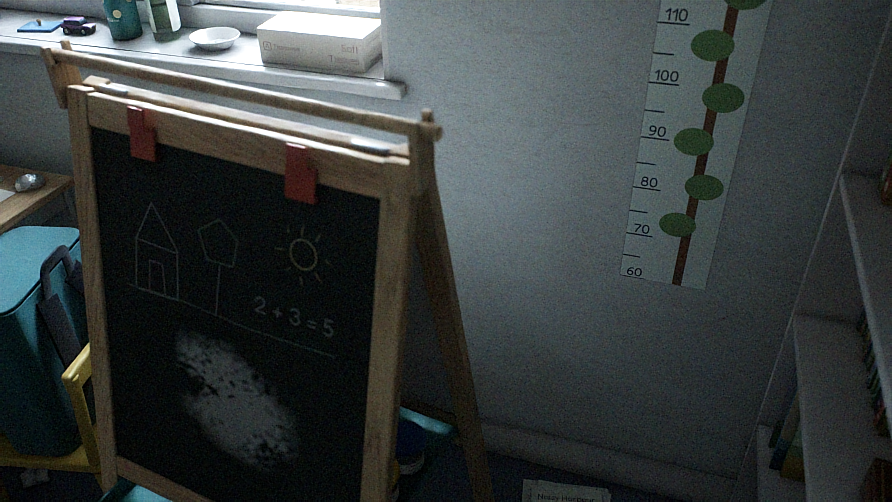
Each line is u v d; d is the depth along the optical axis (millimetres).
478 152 1404
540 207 1426
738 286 1380
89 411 1485
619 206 1369
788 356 1336
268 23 1456
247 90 885
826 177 1215
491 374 1719
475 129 1379
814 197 1240
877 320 840
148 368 1149
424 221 932
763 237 1310
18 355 1283
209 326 1059
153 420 1183
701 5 1132
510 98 1322
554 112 1309
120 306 1135
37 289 1296
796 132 1192
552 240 1459
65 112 1703
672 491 1714
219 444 1127
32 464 1438
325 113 842
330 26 1434
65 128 1731
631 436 1681
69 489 1775
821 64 1124
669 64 1196
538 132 1340
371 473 994
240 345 1042
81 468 1429
